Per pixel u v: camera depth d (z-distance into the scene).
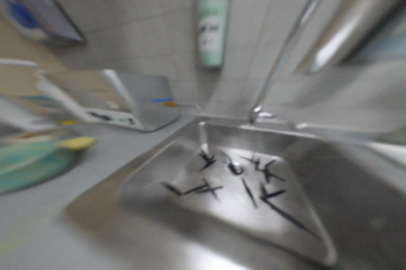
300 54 0.236
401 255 0.122
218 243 0.105
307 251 0.175
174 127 0.343
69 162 0.163
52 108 0.395
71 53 0.432
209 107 0.440
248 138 0.375
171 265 0.079
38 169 0.129
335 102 0.289
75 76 0.187
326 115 0.324
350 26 0.076
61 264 0.080
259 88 0.320
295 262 0.131
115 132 0.304
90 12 0.294
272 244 0.181
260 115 0.315
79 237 0.094
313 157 0.279
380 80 0.231
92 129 0.324
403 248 0.122
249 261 0.089
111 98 0.207
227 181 0.302
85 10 0.294
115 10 0.273
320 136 0.283
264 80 0.298
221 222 0.211
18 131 0.307
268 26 0.217
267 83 0.246
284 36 0.222
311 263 0.152
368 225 0.152
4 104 0.247
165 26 0.269
